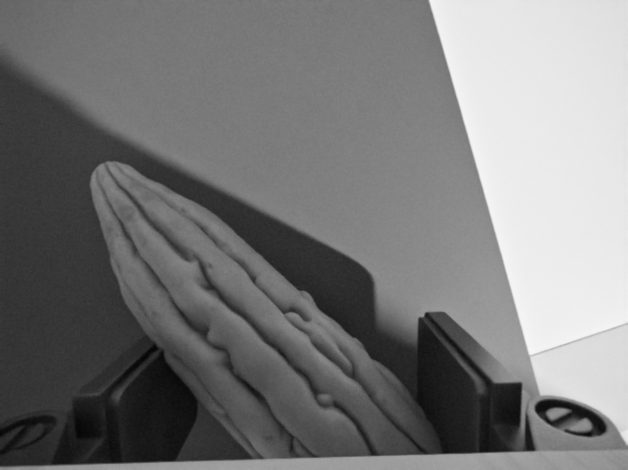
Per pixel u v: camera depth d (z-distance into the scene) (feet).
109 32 0.326
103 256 0.343
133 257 0.255
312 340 0.252
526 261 0.357
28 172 0.336
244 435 0.236
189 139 0.335
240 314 0.243
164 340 0.252
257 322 0.240
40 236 0.341
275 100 0.333
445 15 0.337
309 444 0.227
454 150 0.339
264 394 0.229
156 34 0.327
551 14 0.338
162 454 0.252
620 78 0.344
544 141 0.348
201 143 0.336
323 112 0.335
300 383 0.233
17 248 0.342
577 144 0.348
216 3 0.325
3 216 0.339
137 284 0.248
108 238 0.268
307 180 0.340
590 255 0.358
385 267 0.348
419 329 0.317
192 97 0.332
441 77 0.334
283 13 0.327
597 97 0.345
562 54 0.341
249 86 0.332
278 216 0.342
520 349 0.357
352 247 0.346
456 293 0.351
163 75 0.330
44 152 0.334
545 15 0.338
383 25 0.329
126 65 0.329
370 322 0.352
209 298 0.238
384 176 0.340
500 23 0.338
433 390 0.281
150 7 0.325
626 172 0.351
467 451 0.217
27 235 0.341
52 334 0.349
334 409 0.236
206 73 0.330
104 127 0.333
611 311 0.363
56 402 0.355
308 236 0.344
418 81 0.334
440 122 0.337
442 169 0.341
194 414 0.319
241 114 0.334
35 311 0.347
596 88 0.344
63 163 0.335
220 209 0.341
